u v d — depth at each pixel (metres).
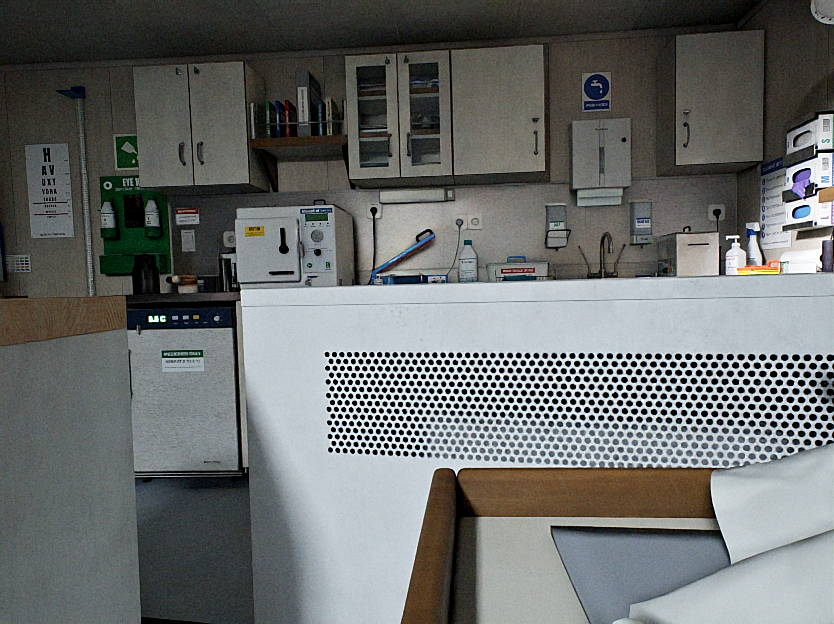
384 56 3.125
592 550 0.172
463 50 3.093
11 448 0.558
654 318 0.828
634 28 3.307
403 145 3.143
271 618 1.016
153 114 3.235
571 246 3.418
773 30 2.915
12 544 0.557
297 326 0.972
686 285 0.814
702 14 3.164
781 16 2.841
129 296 2.989
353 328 0.946
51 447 0.611
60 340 0.629
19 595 0.565
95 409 0.686
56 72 3.593
